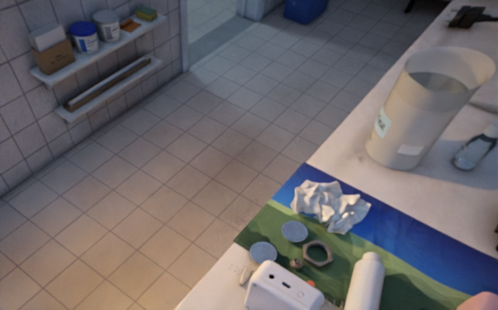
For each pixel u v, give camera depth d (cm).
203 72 252.1
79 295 159.2
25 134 179.7
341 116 229.4
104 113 214.4
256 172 201.6
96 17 170.3
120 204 187.3
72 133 203.3
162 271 166.4
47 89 175.9
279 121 225.5
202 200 190.0
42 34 151.2
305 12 283.5
